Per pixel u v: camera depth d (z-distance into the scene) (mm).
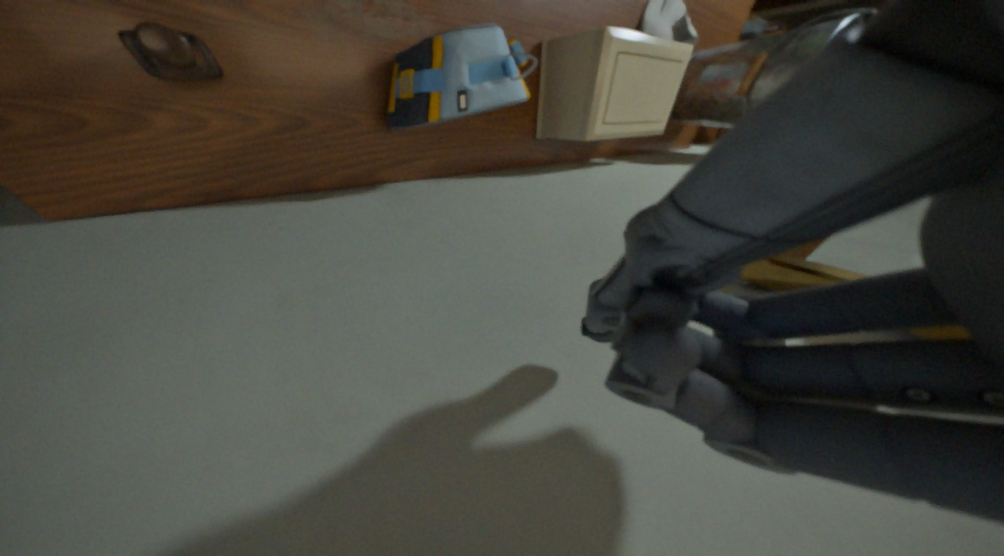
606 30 402
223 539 75
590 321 99
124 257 224
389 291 181
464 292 180
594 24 516
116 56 261
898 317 62
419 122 358
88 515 79
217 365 127
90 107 269
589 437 99
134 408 108
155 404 110
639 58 460
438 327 150
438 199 382
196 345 138
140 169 308
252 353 134
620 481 87
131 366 126
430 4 368
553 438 98
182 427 102
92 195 300
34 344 139
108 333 146
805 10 1583
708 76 676
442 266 211
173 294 178
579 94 474
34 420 104
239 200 376
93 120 274
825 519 79
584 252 233
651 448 95
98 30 249
